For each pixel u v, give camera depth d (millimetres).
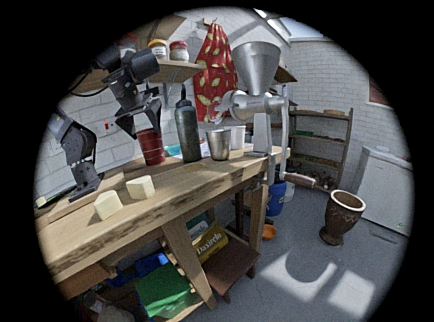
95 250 120
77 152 183
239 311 653
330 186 1709
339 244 954
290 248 1040
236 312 649
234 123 1010
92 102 339
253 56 202
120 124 285
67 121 144
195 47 530
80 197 184
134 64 172
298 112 1440
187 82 621
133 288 570
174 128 692
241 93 322
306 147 1915
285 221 1352
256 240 741
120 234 144
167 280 465
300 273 819
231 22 550
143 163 449
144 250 783
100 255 126
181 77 516
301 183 309
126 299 502
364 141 1187
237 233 1179
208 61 582
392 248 680
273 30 860
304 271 825
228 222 1403
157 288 429
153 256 757
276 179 1263
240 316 623
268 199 1089
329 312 510
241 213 1046
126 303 473
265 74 234
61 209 152
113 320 304
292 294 695
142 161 492
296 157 1834
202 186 225
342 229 835
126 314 377
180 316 465
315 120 1606
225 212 1307
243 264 679
